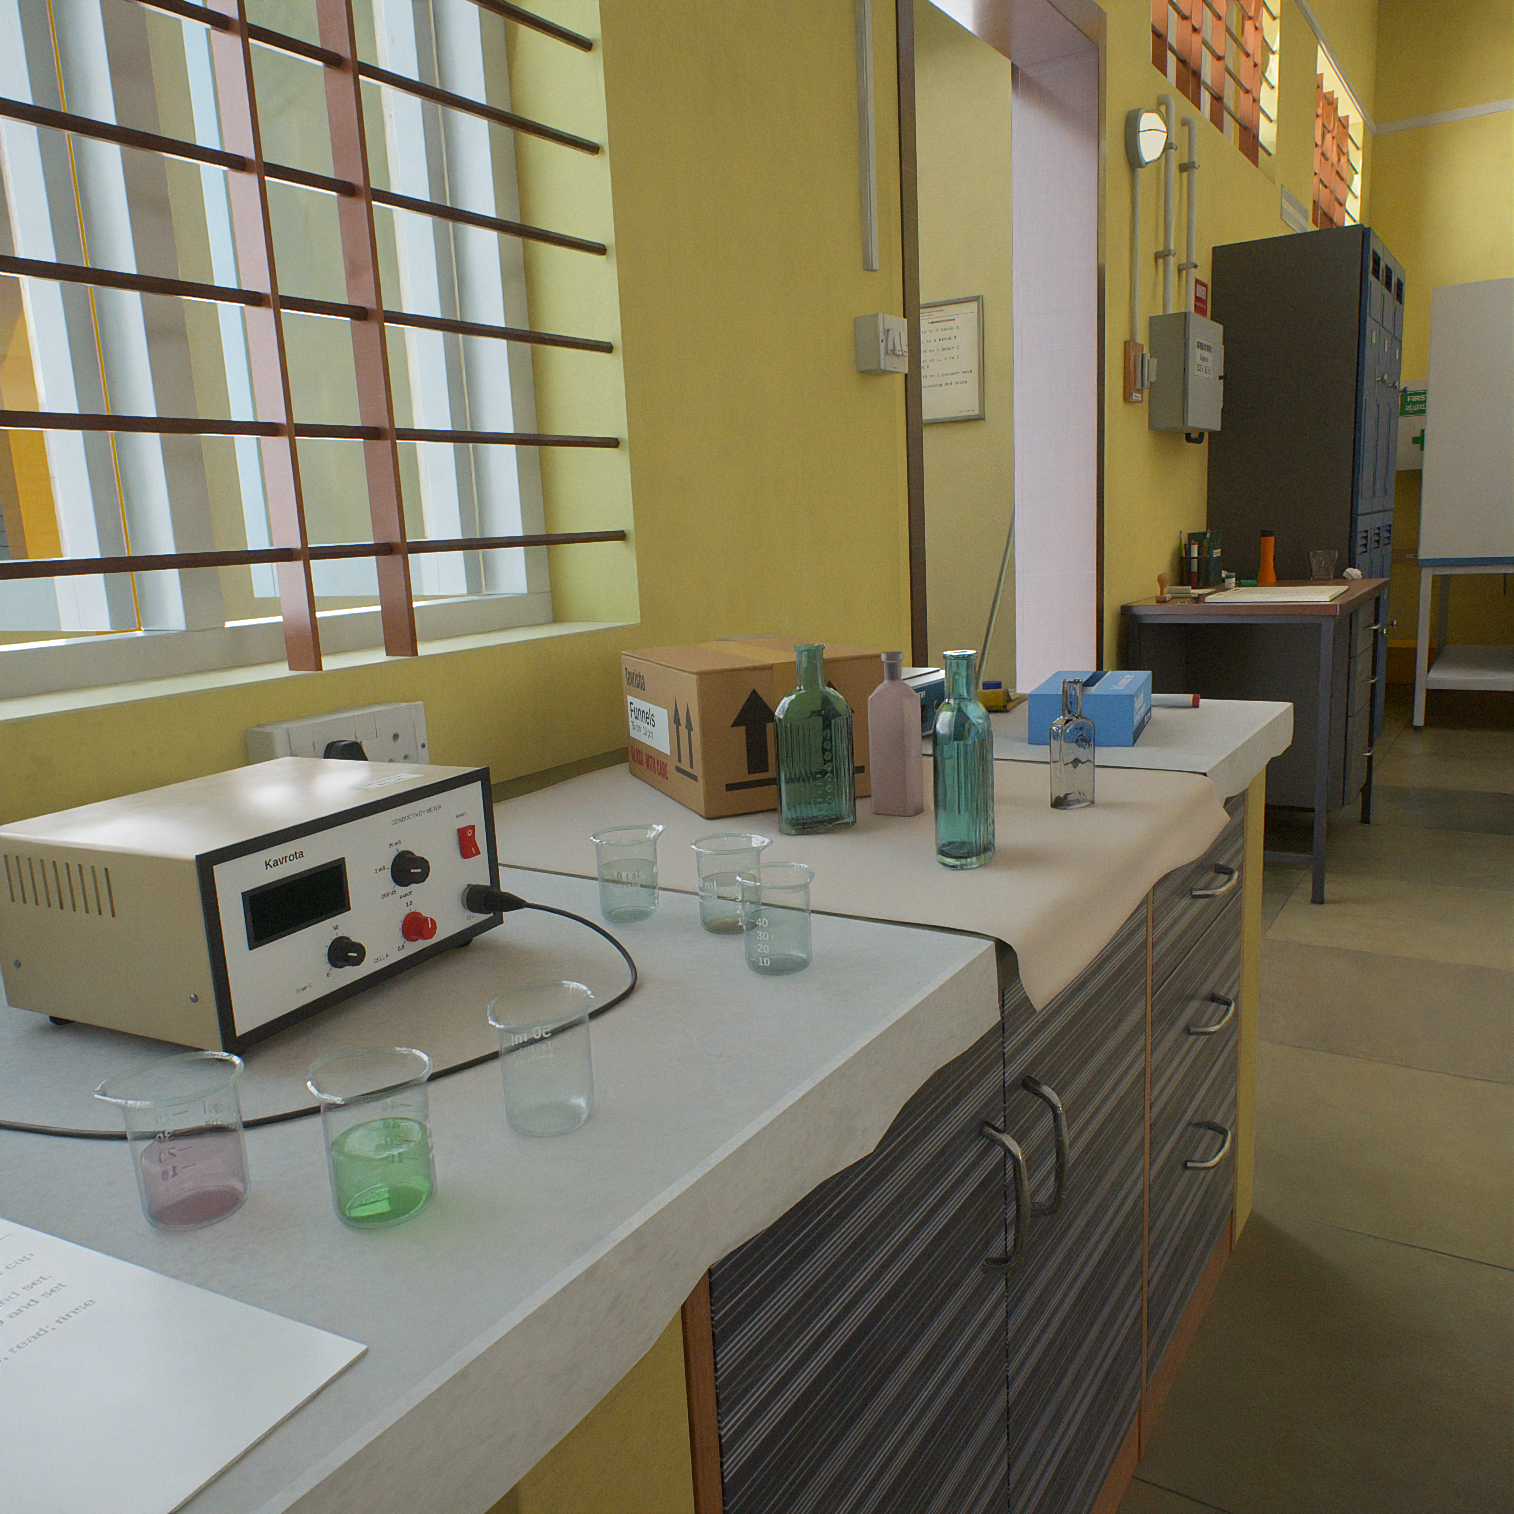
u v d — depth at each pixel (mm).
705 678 1130
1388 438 4289
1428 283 6469
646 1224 494
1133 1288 1262
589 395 1561
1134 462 3328
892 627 2185
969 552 4918
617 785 1334
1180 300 3606
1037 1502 1041
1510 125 6157
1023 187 3024
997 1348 935
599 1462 529
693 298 1636
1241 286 3840
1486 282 4856
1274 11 4470
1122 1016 1164
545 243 1431
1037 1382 1021
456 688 1327
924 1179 800
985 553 4882
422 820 768
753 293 1753
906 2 2070
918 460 2218
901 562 2198
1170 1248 1387
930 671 1562
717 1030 674
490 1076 631
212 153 1069
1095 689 1435
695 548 1675
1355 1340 1511
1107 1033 1126
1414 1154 1925
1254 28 4158
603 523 1588
